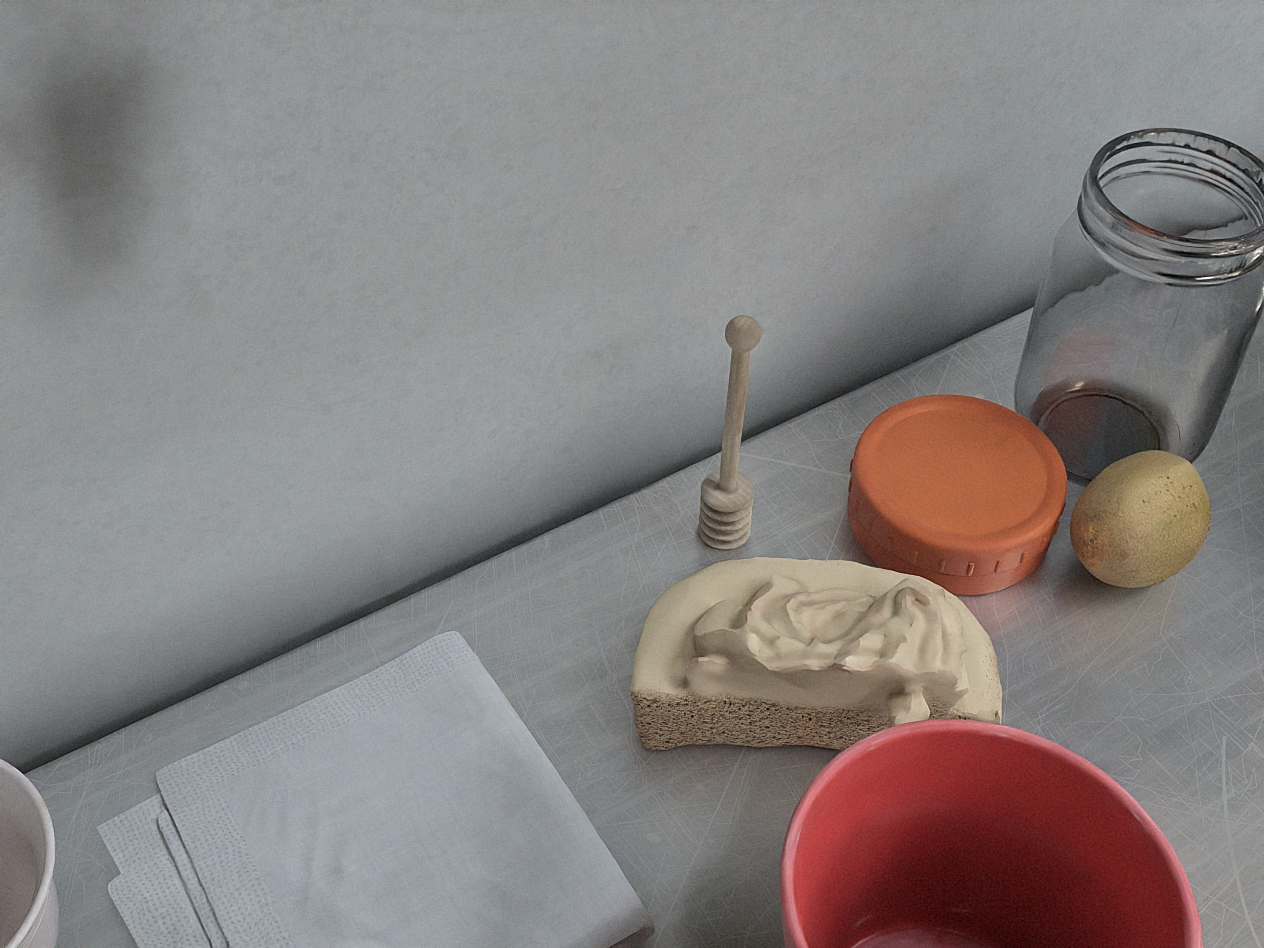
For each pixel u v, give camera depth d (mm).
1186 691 561
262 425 510
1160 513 560
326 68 435
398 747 538
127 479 493
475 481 588
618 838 520
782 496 622
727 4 501
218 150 433
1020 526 574
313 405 516
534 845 509
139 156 421
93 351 454
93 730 562
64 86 396
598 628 578
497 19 456
